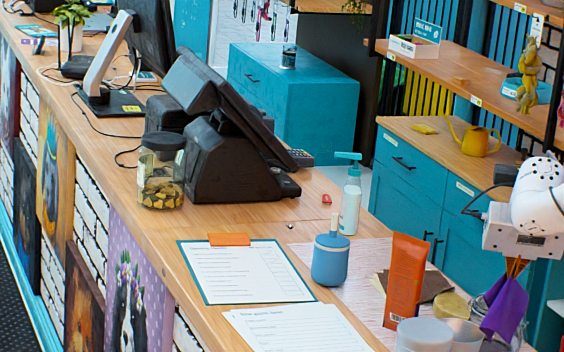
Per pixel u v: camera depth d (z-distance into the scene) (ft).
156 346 7.862
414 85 19.249
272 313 6.814
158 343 7.809
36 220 12.523
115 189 8.700
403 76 20.606
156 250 7.628
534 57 11.998
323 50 21.487
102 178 9.079
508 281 6.155
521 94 12.153
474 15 16.481
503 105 13.107
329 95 19.413
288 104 19.185
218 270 7.367
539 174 5.445
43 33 13.781
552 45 14.611
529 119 12.594
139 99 11.305
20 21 14.483
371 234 8.298
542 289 12.865
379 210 16.246
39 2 15.044
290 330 6.615
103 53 10.730
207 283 7.153
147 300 8.041
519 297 6.247
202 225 8.151
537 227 5.388
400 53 15.399
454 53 15.785
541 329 12.559
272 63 20.373
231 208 8.544
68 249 10.745
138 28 10.717
